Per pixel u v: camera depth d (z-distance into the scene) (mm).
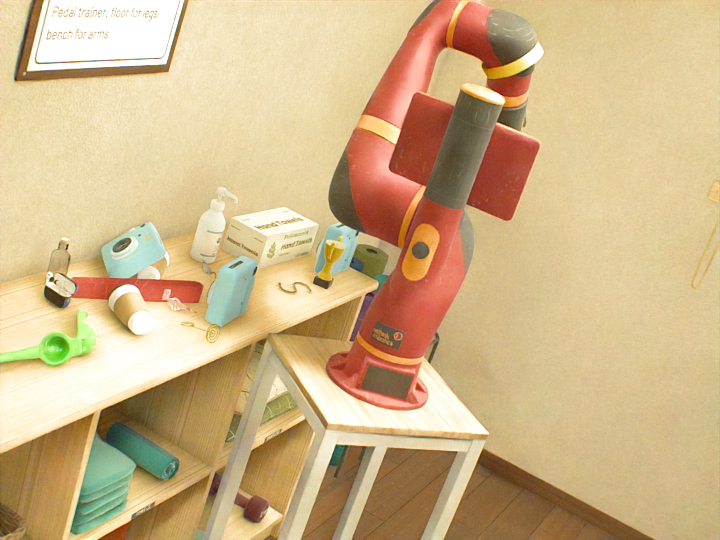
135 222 2546
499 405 3841
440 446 2180
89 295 2267
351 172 2223
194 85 2507
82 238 2393
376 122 2241
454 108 2067
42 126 2115
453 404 2282
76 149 2239
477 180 2114
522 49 2228
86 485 2121
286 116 2946
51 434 2027
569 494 3778
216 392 2488
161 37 2304
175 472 2440
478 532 3497
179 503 2594
